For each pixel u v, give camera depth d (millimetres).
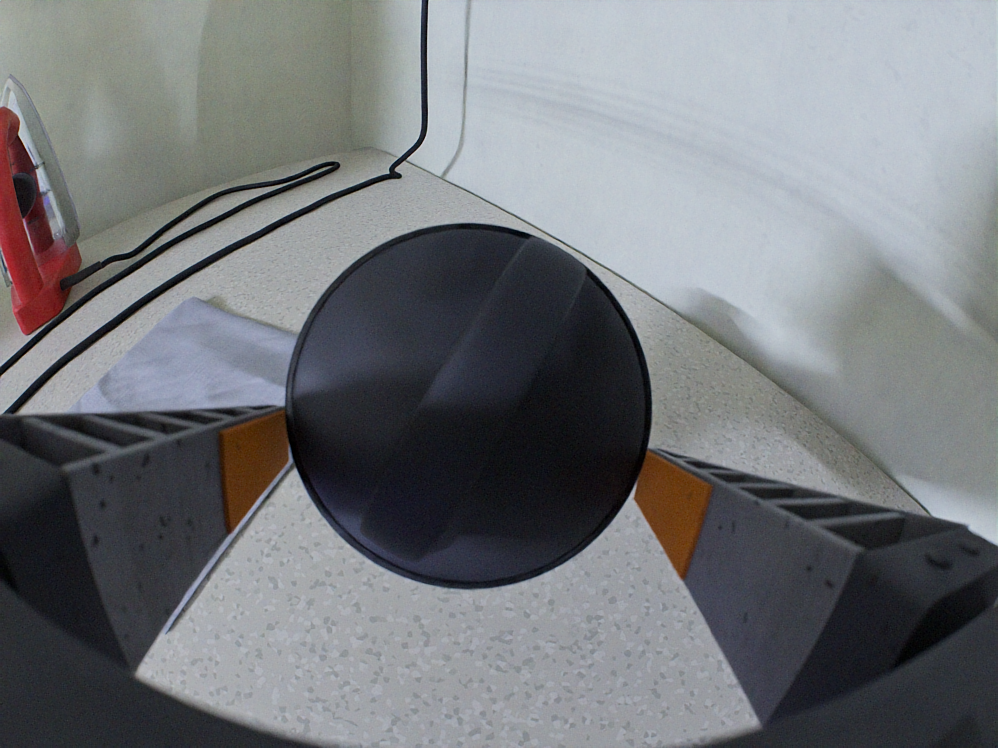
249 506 72
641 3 214
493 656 130
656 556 162
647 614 143
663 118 250
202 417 68
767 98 190
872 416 210
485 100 369
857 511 57
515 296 69
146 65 336
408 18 397
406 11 393
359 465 85
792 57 165
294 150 575
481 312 67
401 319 90
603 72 266
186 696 96
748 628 51
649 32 223
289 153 573
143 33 300
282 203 385
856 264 191
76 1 181
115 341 221
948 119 110
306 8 435
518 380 66
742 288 259
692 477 76
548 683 124
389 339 89
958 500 165
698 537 71
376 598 140
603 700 119
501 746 106
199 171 491
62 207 241
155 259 301
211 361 211
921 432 183
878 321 191
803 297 227
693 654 131
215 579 133
